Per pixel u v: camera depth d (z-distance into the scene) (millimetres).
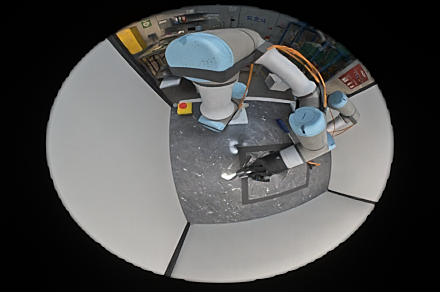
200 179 443
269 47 64
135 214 131
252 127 482
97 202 53
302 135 120
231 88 142
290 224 266
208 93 142
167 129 451
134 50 856
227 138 471
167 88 1442
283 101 516
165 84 1403
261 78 1524
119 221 71
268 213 417
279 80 1425
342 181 311
